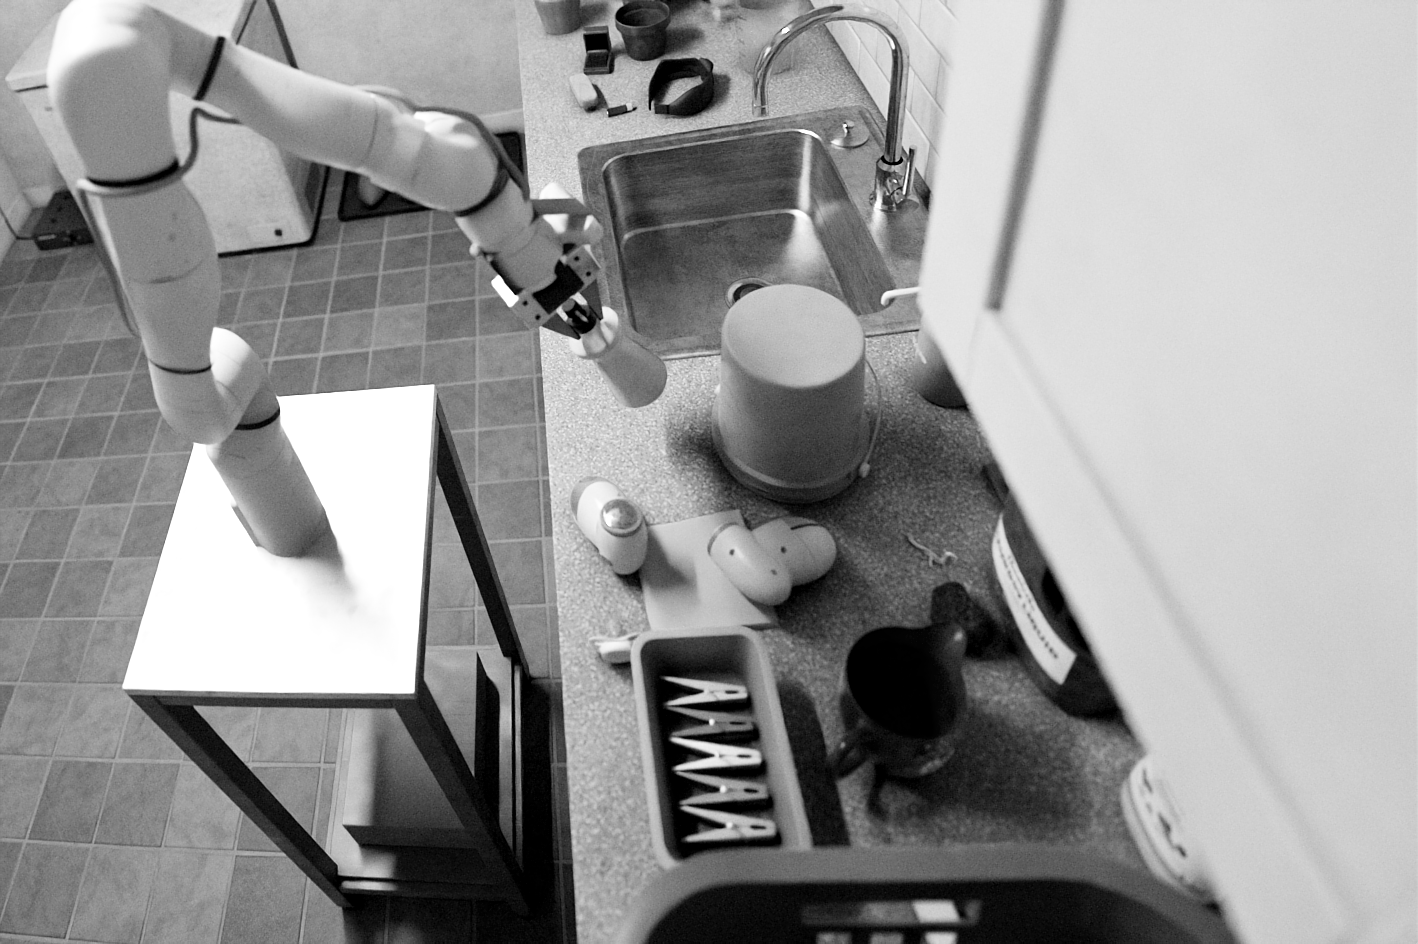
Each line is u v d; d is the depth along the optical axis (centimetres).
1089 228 34.9
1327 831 25.4
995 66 39.5
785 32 117.9
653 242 163.5
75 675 200.6
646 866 77.2
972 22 41.1
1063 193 36.6
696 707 85.5
